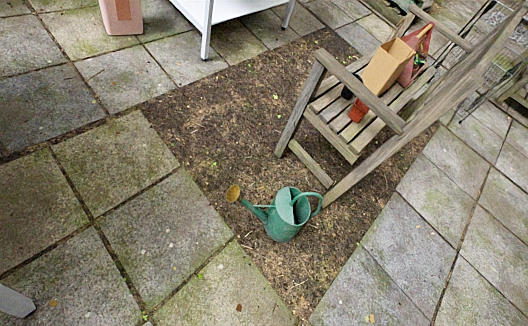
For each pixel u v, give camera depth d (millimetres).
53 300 970
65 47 1608
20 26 1593
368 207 1610
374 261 1420
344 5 3106
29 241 1045
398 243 1527
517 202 2025
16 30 1569
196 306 1081
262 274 1226
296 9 2715
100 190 1218
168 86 1673
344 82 1081
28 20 1634
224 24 2209
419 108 1289
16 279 976
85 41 1678
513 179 2172
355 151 1188
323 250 1376
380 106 1039
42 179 1177
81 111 1408
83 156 1282
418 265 1485
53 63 1519
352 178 1263
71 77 1503
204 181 1396
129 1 1668
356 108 1230
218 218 1305
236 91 1826
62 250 1058
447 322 1354
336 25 2774
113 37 1767
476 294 1492
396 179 1808
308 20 2662
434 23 1610
